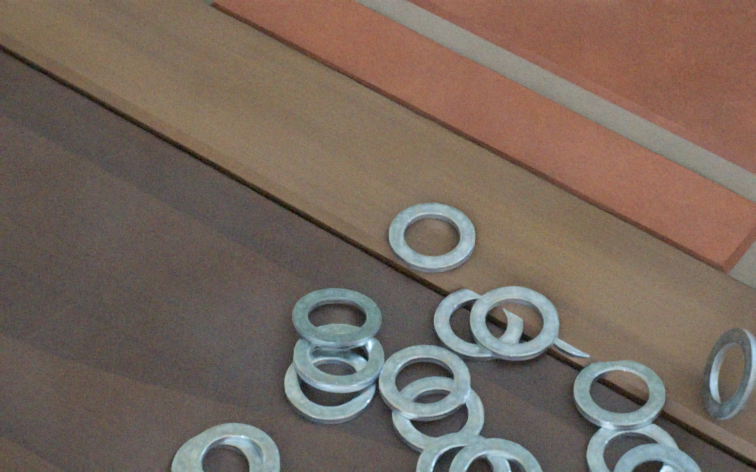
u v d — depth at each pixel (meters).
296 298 0.502
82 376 0.487
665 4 0.569
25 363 0.489
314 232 0.515
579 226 0.515
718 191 0.526
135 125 0.538
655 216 0.521
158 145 0.533
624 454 0.475
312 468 0.472
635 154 0.534
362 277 0.507
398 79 0.549
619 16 0.565
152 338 0.494
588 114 0.545
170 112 0.537
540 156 0.533
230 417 0.480
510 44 0.559
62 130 0.536
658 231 0.518
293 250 0.512
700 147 0.538
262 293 0.503
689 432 0.481
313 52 0.555
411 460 0.473
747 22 0.565
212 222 0.517
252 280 0.506
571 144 0.535
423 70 0.551
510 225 0.515
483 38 0.562
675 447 0.474
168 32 0.556
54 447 0.474
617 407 0.484
